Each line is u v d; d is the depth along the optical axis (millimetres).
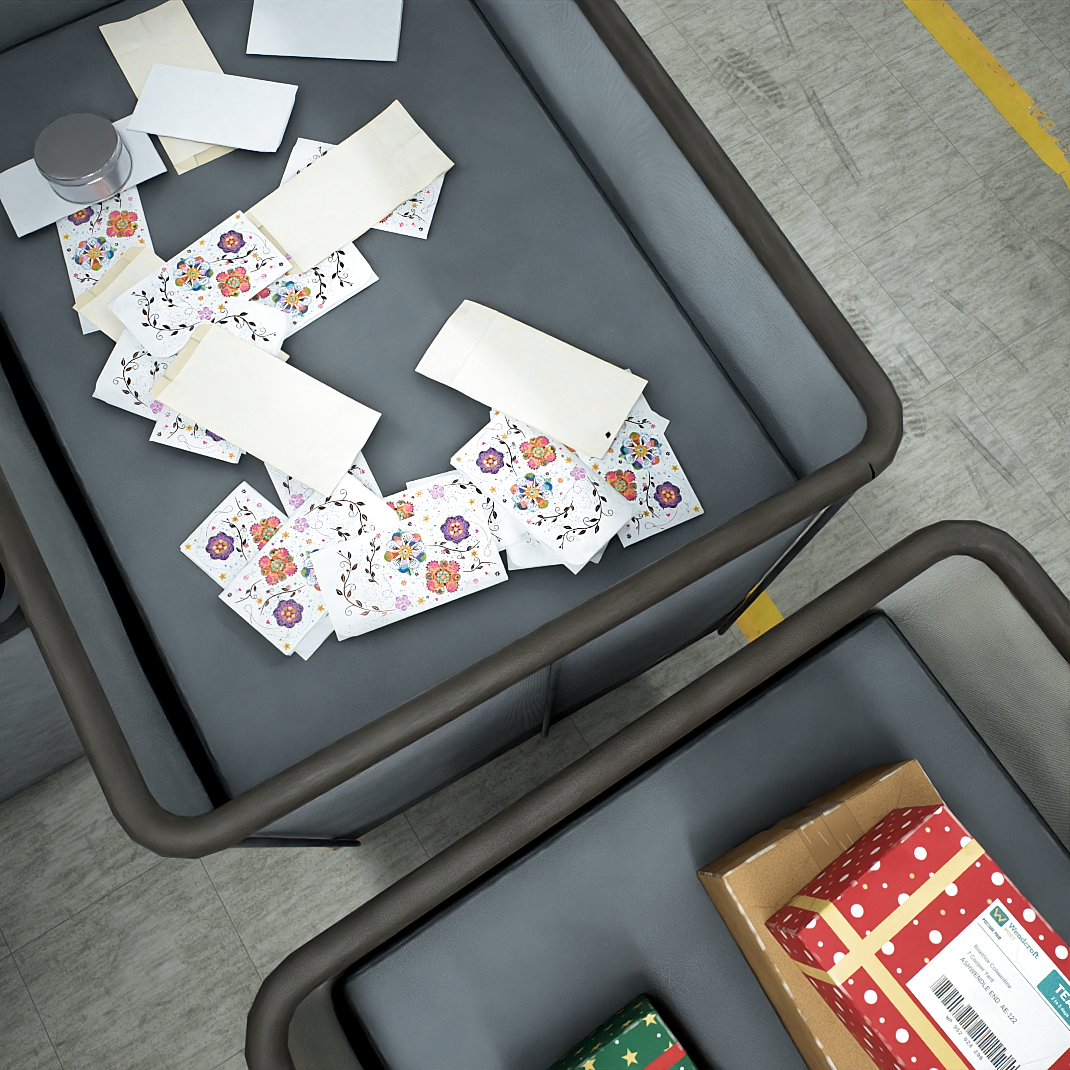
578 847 1003
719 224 1001
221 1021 1581
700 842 1006
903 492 1836
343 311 1129
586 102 1151
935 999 738
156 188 1170
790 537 1055
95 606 980
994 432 1871
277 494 1069
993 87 2081
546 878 995
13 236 1150
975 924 752
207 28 1232
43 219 1144
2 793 1607
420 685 1015
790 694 1048
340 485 1052
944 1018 734
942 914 754
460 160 1185
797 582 1787
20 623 1010
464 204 1169
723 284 1063
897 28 2120
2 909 1623
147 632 1028
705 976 972
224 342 1093
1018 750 1041
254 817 783
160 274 1118
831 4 2135
